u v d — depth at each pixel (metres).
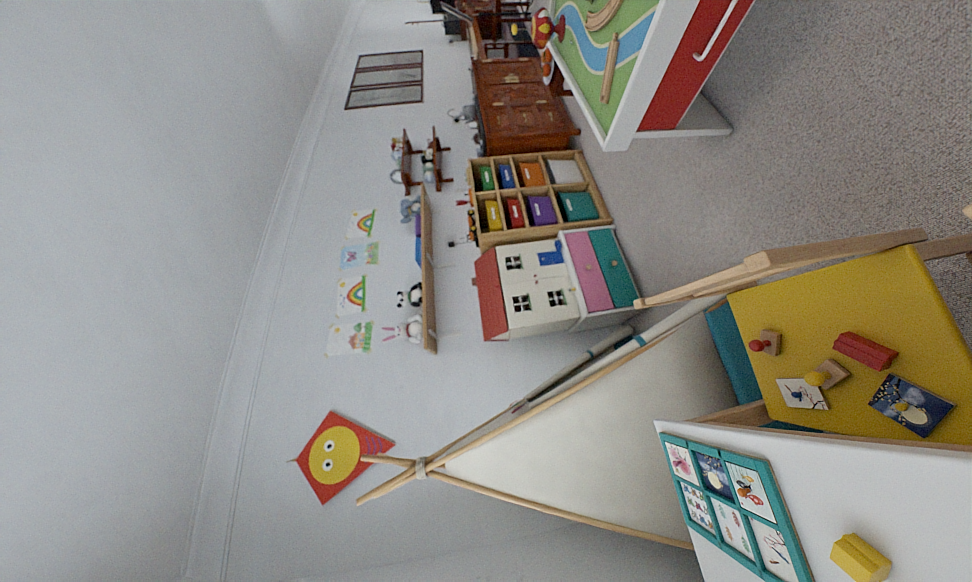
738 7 0.471
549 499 0.754
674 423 0.483
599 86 0.740
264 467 1.275
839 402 0.372
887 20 0.408
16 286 0.689
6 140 0.692
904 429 0.297
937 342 0.264
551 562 0.974
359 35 3.536
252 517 1.175
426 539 1.181
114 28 0.977
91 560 0.742
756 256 0.274
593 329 1.682
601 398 0.797
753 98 0.690
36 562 0.644
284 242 1.878
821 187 0.573
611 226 1.566
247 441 1.323
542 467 0.790
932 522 0.163
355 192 2.145
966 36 0.333
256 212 1.745
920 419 0.278
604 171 1.618
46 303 0.748
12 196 0.696
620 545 0.993
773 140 0.661
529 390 1.505
